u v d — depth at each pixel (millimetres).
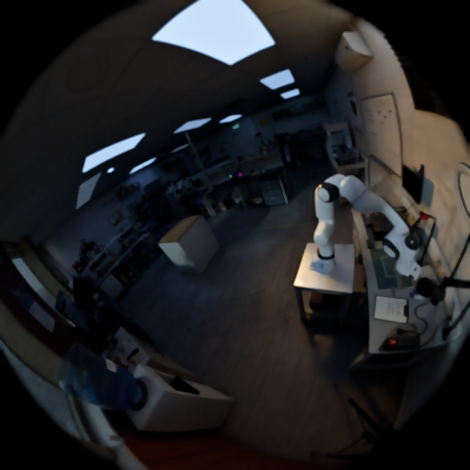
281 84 2445
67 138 796
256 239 2931
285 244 2487
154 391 550
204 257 2884
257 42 781
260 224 3279
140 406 462
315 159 5344
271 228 3000
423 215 431
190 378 1155
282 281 1967
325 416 638
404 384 434
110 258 3487
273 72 1686
